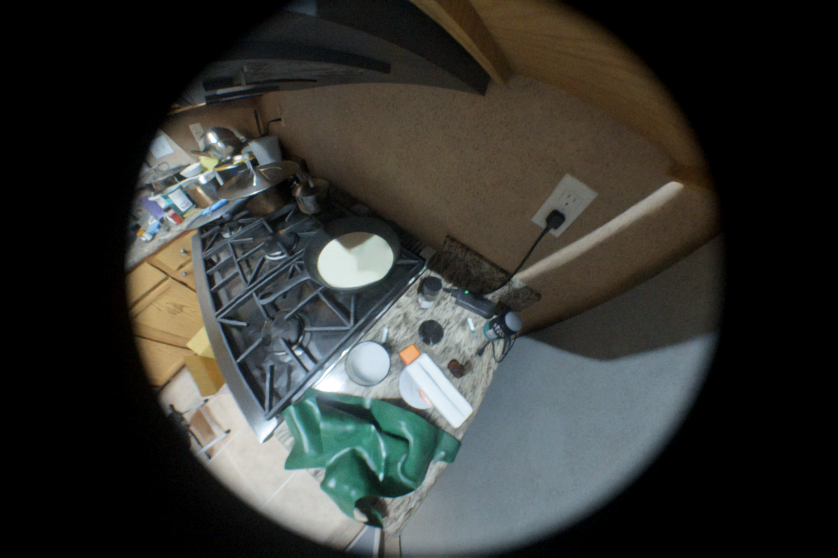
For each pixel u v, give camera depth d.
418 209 0.453
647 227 0.151
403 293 0.430
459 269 0.483
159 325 0.332
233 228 0.409
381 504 0.134
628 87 0.052
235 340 0.250
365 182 0.508
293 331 0.287
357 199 0.603
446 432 0.236
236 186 0.352
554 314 0.385
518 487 0.126
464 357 0.342
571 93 0.121
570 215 0.229
